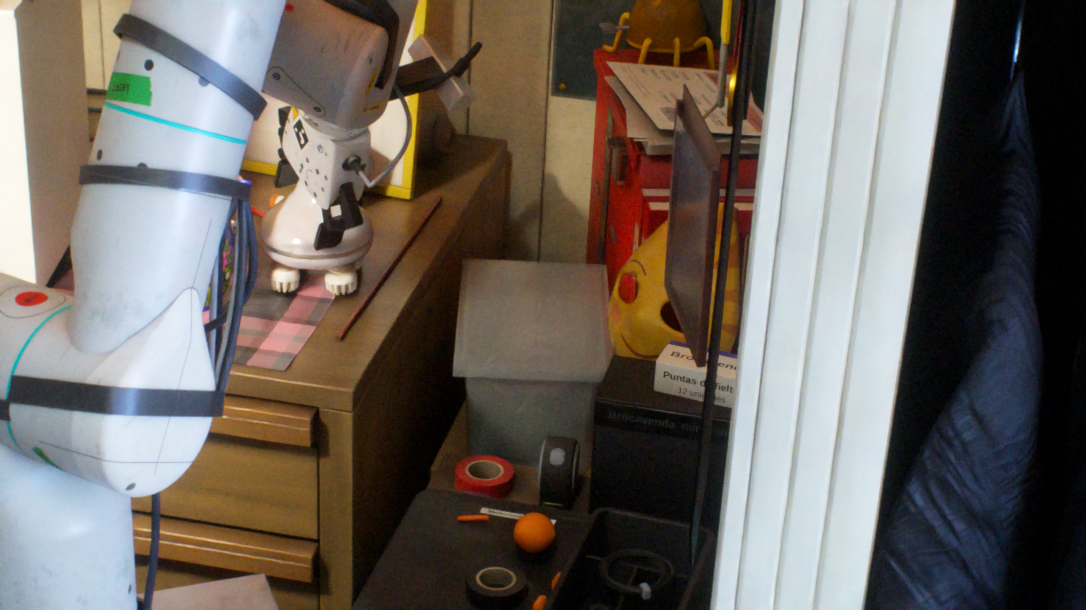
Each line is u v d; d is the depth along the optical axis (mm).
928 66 1135
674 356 1903
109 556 1452
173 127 1323
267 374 1921
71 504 1424
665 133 2093
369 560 2068
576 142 2548
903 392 1400
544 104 2534
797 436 1262
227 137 1345
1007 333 1276
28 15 1905
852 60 1140
